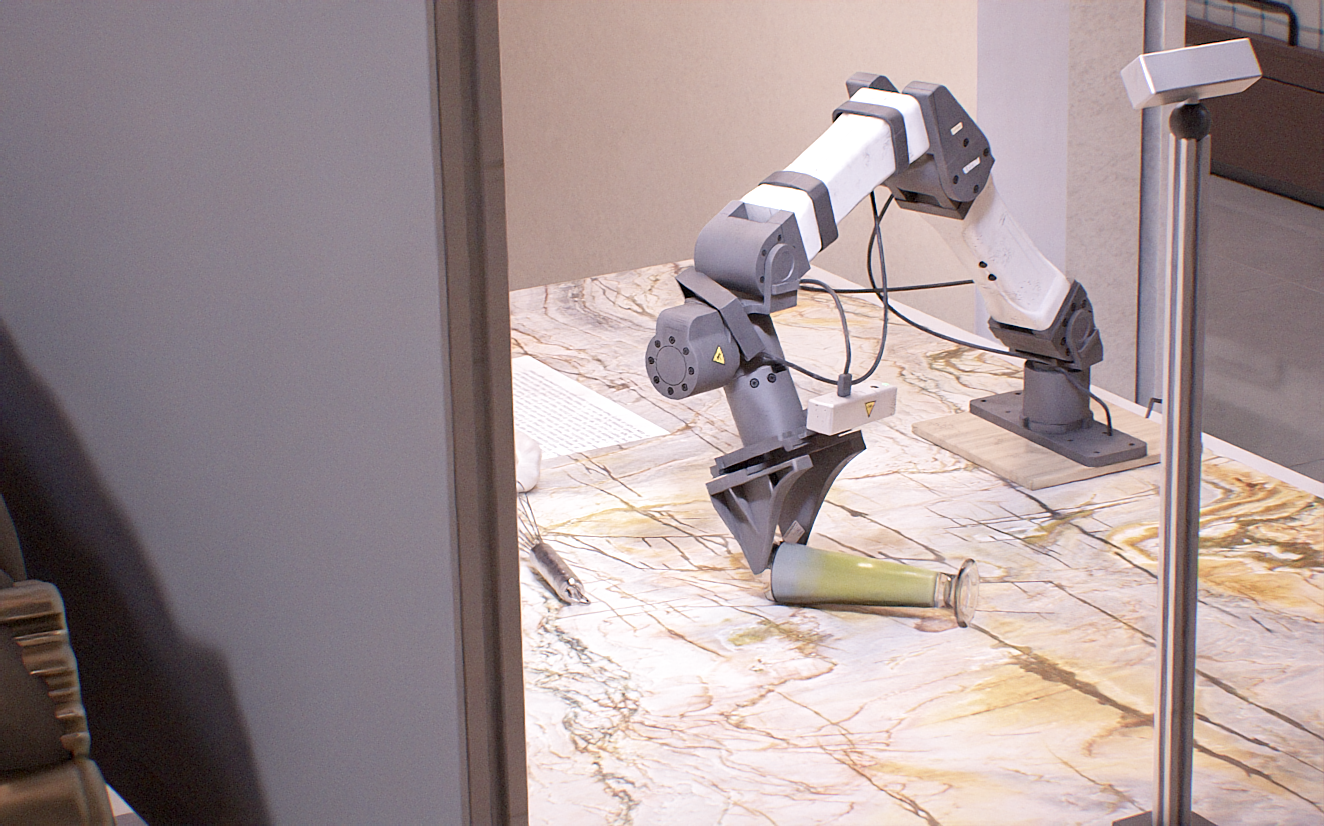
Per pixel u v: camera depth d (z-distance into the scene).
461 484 1.916
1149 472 3.058
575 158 4.394
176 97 2.184
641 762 2.473
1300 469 5.217
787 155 3.918
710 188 4.092
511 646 1.962
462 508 1.920
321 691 2.141
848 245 3.835
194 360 2.241
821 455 2.755
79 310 2.435
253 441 2.170
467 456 1.913
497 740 1.986
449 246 1.871
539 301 3.627
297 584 2.145
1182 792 2.310
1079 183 3.655
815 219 2.744
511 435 1.924
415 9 1.835
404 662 2.011
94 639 2.541
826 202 2.748
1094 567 2.833
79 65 2.341
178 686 2.387
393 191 1.904
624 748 2.498
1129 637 2.684
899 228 3.733
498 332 1.902
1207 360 5.759
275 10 2.011
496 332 1.901
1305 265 6.308
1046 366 3.098
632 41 4.201
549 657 2.669
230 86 2.097
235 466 2.207
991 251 2.957
